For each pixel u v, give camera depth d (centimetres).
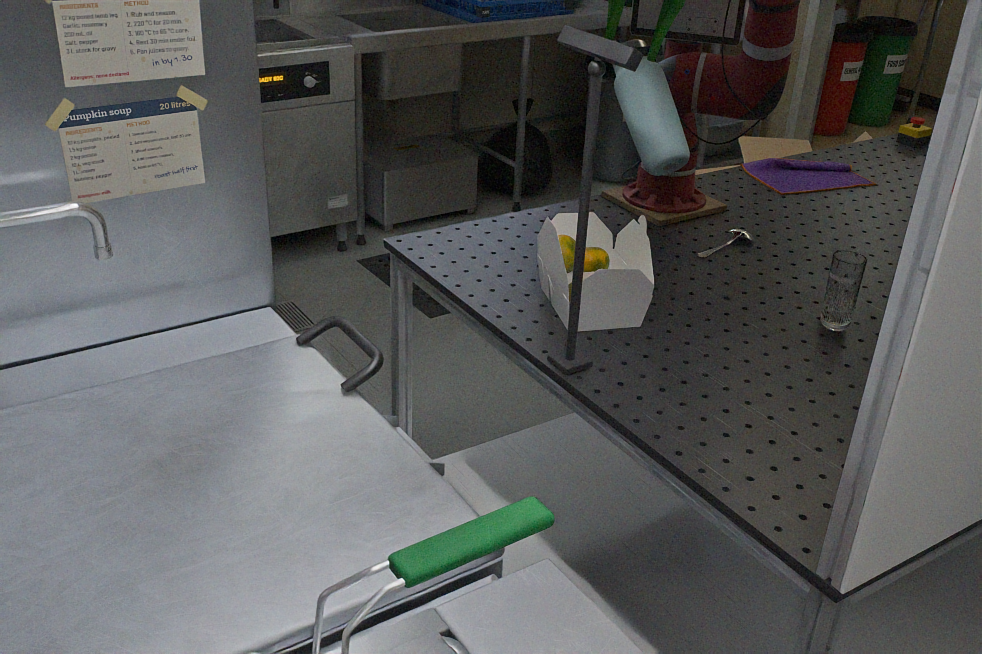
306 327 360.3
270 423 143.7
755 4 200.9
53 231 152.5
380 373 334.9
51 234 152.5
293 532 123.0
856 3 637.5
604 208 244.4
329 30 399.1
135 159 154.7
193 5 149.6
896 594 217.5
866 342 188.4
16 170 145.7
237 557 118.6
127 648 105.5
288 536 122.3
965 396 122.2
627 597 213.3
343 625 113.8
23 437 138.1
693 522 236.4
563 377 172.5
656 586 216.6
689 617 208.8
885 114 619.2
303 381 154.2
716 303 200.5
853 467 121.1
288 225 396.7
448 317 372.6
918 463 123.1
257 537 121.9
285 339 165.6
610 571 220.2
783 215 245.3
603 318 186.7
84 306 160.4
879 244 231.4
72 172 150.2
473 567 121.8
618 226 234.5
